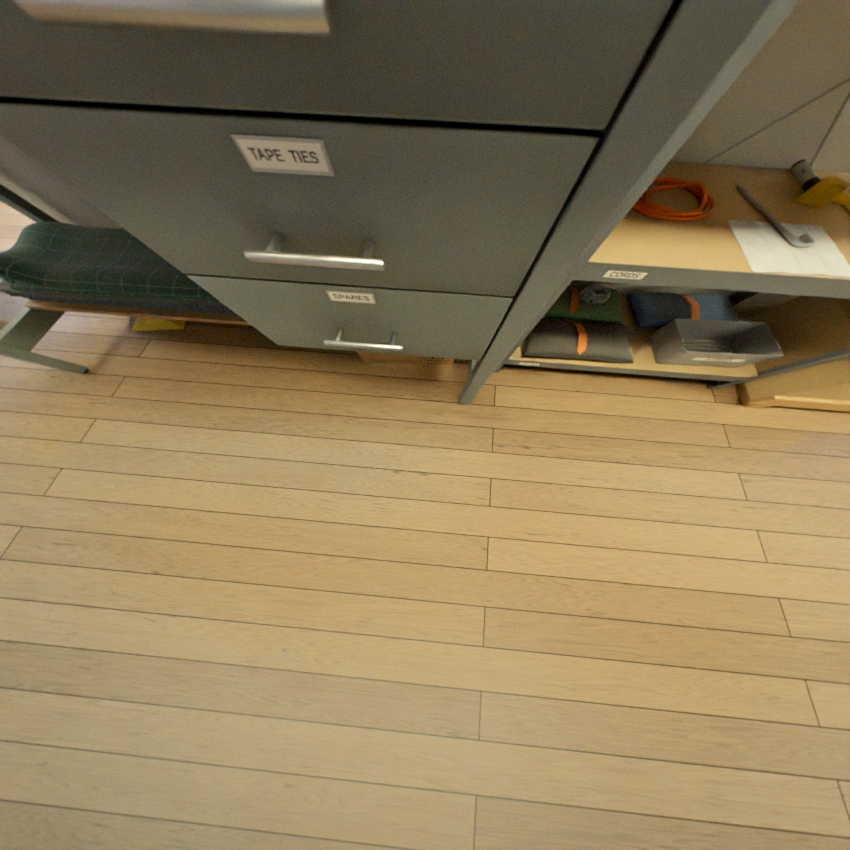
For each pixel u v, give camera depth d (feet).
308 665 1.929
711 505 2.399
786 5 0.559
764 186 1.558
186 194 0.647
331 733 1.790
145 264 2.146
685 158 1.673
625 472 2.509
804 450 2.614
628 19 0.345
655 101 0.415
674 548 2.257
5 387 2.796
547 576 2.166
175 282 2.063
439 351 1.455
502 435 2.642
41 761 1.725
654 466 2.535
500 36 0.368
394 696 1.867
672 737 1.800
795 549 2.264
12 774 1.701
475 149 0.503
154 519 2.305
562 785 1.707
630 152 0.483
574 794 1.692
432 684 1.895
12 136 0.550
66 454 2.521
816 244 1.348
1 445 2.549
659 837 1.625
